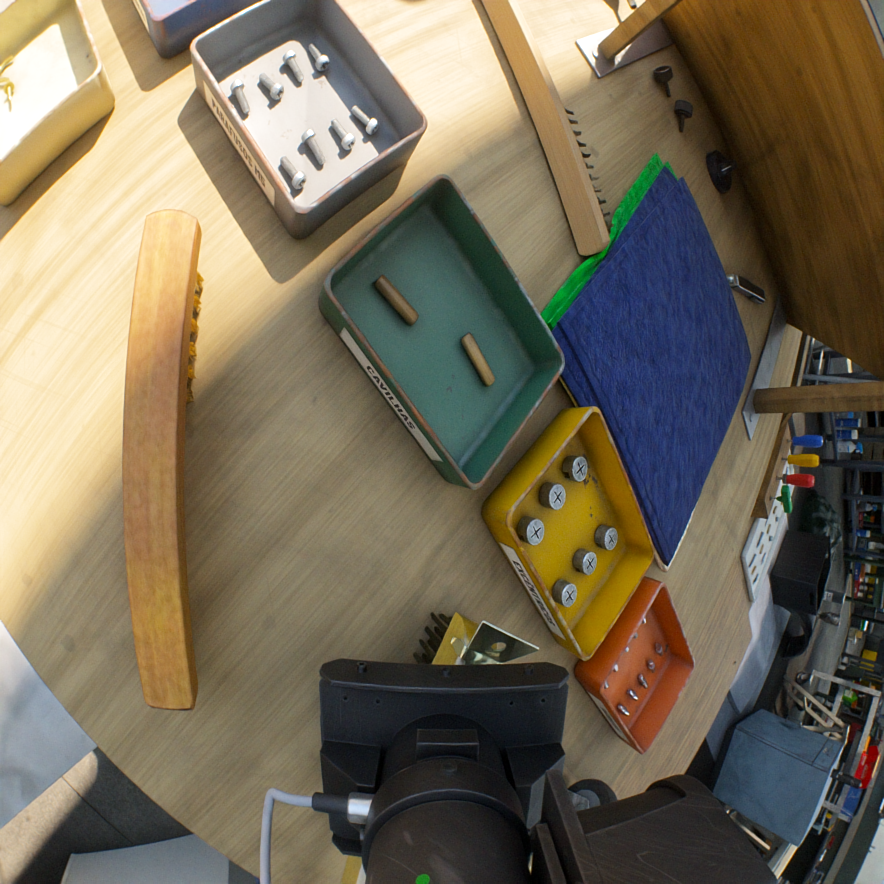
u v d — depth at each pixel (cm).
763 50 24.5
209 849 70.7
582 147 30.0
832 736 196.4
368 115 22.5
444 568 25.0
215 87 15.9
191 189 18.7
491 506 24.6
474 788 11.2
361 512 22.9
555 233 28.5
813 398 33.4
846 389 29.7
